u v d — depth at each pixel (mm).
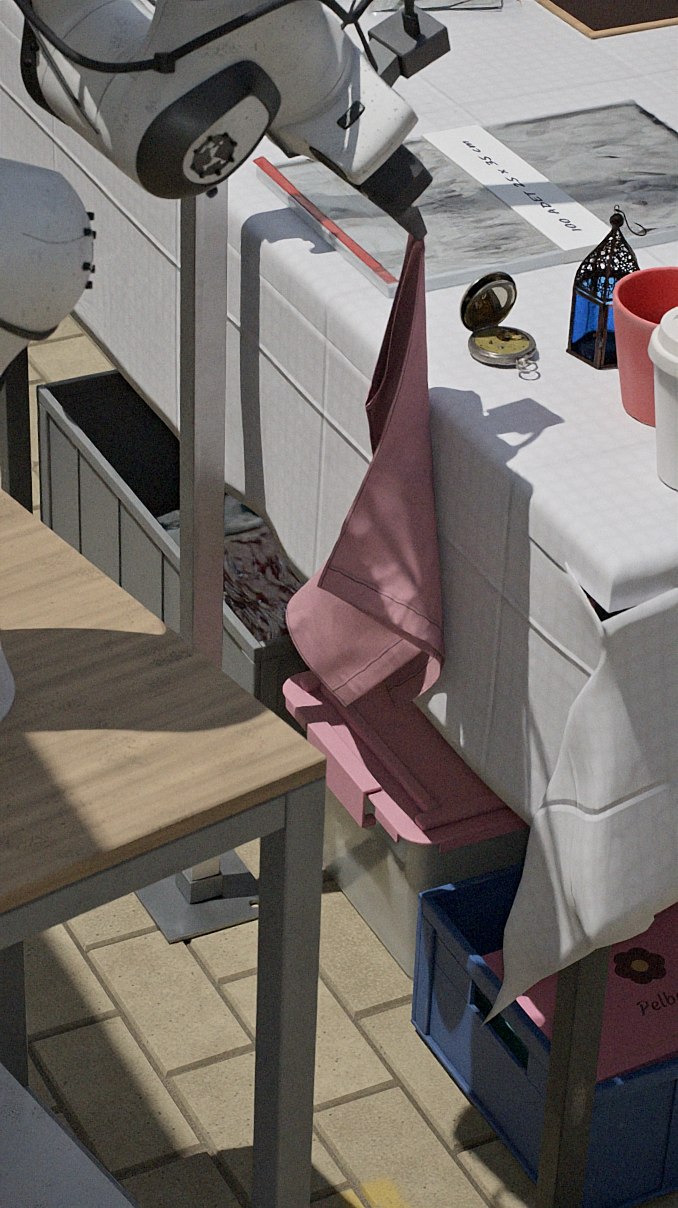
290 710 2787
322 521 2453
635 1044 2510
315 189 2488
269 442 2531
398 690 2363
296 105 1897
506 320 2317
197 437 2536
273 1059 1962
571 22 2860
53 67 1876
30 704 1868
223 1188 2512
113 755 1824
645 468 2121
